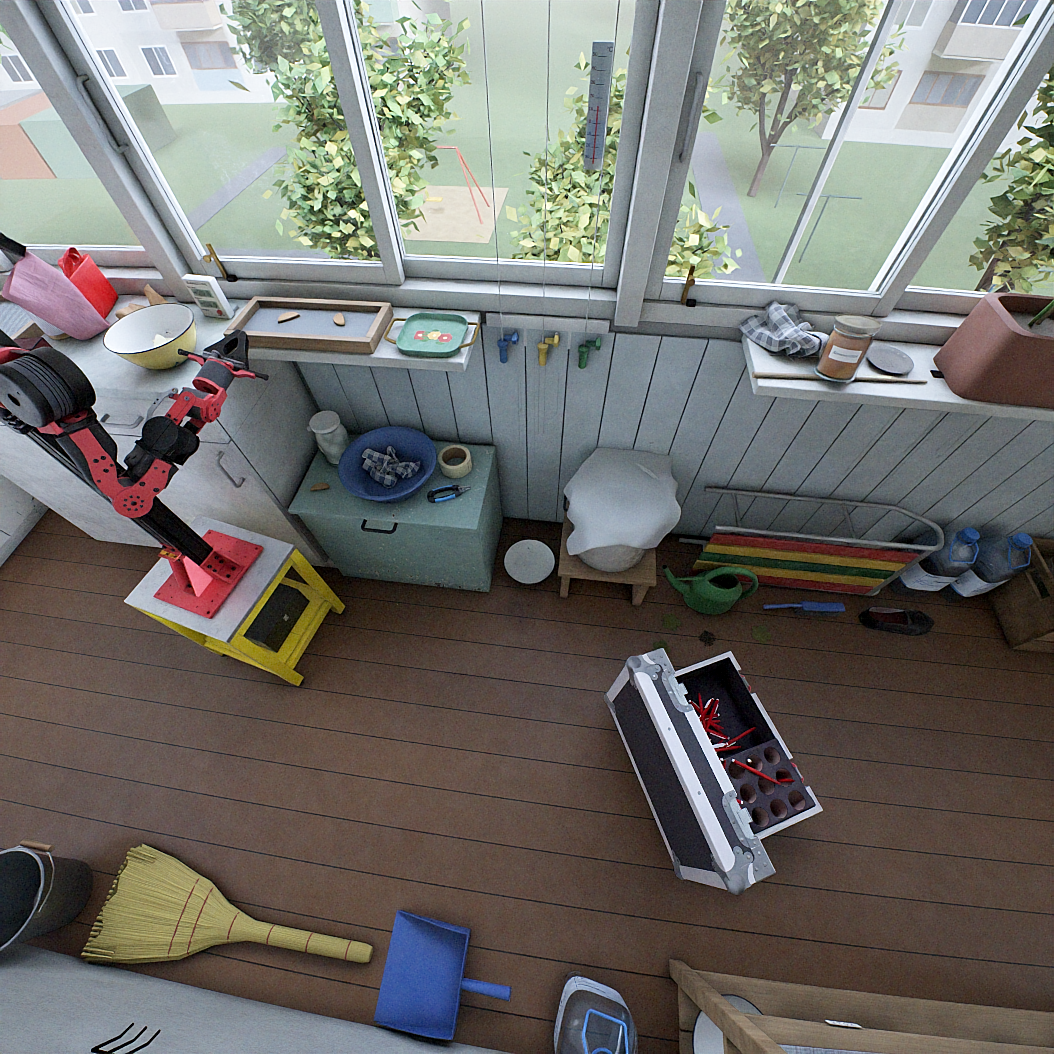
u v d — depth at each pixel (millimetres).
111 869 1292
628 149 912
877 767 1425
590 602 1757
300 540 1583
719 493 1657
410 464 1483
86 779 1425
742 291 1078
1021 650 1625
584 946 1197
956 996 1119
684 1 679
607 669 1613
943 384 1020
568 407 1414
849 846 1310
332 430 1401
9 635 1698
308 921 1230
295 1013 1109
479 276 1174
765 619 1709
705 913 1232
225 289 1230
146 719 1528
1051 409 973
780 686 1571
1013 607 1635
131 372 1075
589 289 1078
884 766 1426
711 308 1110
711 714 1468
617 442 1511
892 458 1411
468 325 1159
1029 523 1570
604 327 1177
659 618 1717
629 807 1377
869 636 1666
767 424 1368
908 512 1542
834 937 1195
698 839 966
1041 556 1561
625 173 947
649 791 1211
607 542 1361
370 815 1372
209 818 1367
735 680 1473
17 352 688
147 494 840
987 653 1622
